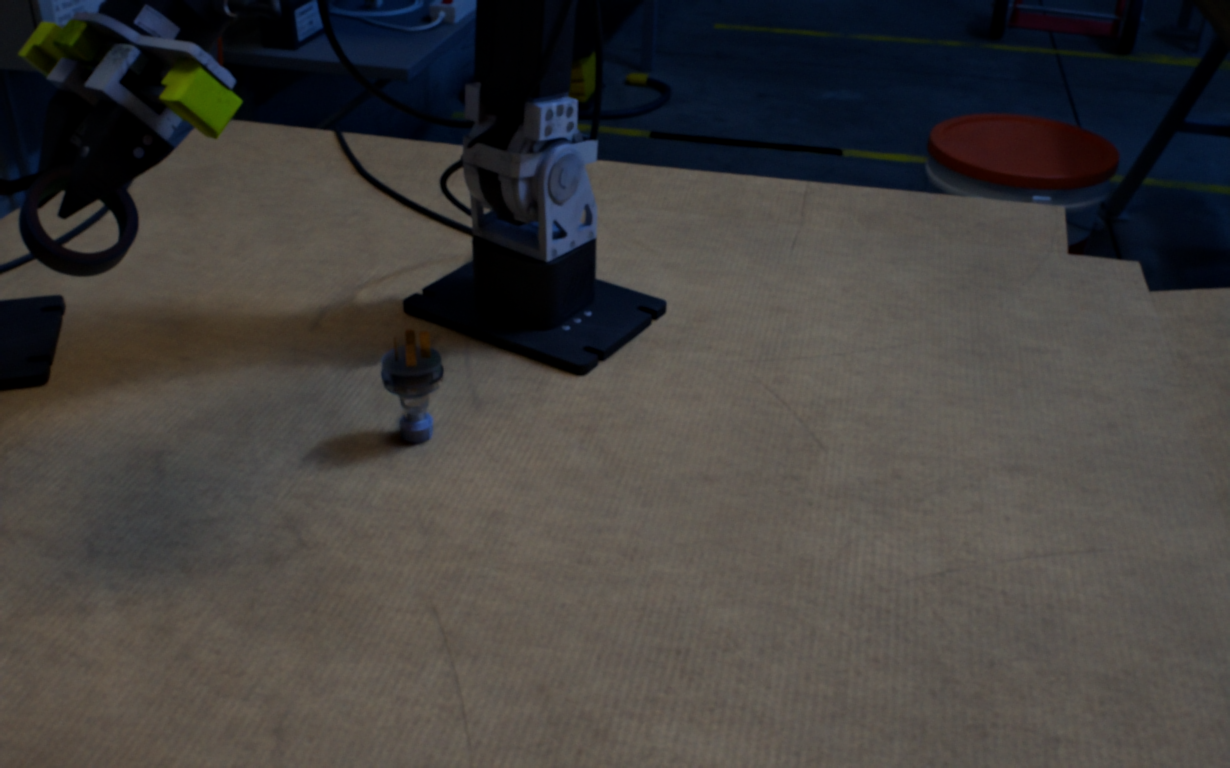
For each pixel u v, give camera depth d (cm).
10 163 164.7
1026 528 72.9
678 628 64.9
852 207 113.2
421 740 58.1
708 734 58.6
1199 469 78.5
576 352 88.6
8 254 103.8
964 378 88.0
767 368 88.9
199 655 62.9
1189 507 74.9
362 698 60.4
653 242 107.9
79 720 59.0
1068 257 106.0
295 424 81.6
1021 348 91.9
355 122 272.8
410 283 100.2
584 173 88.2
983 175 192.1
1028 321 95.7
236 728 58.7
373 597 66.8
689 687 61.2
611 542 71.1
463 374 87.6
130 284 99.2
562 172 85.8
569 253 90.2
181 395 84.6
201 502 74.1
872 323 95.1
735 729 58.9
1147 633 65.2
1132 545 71.7
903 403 84.9
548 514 73.3
